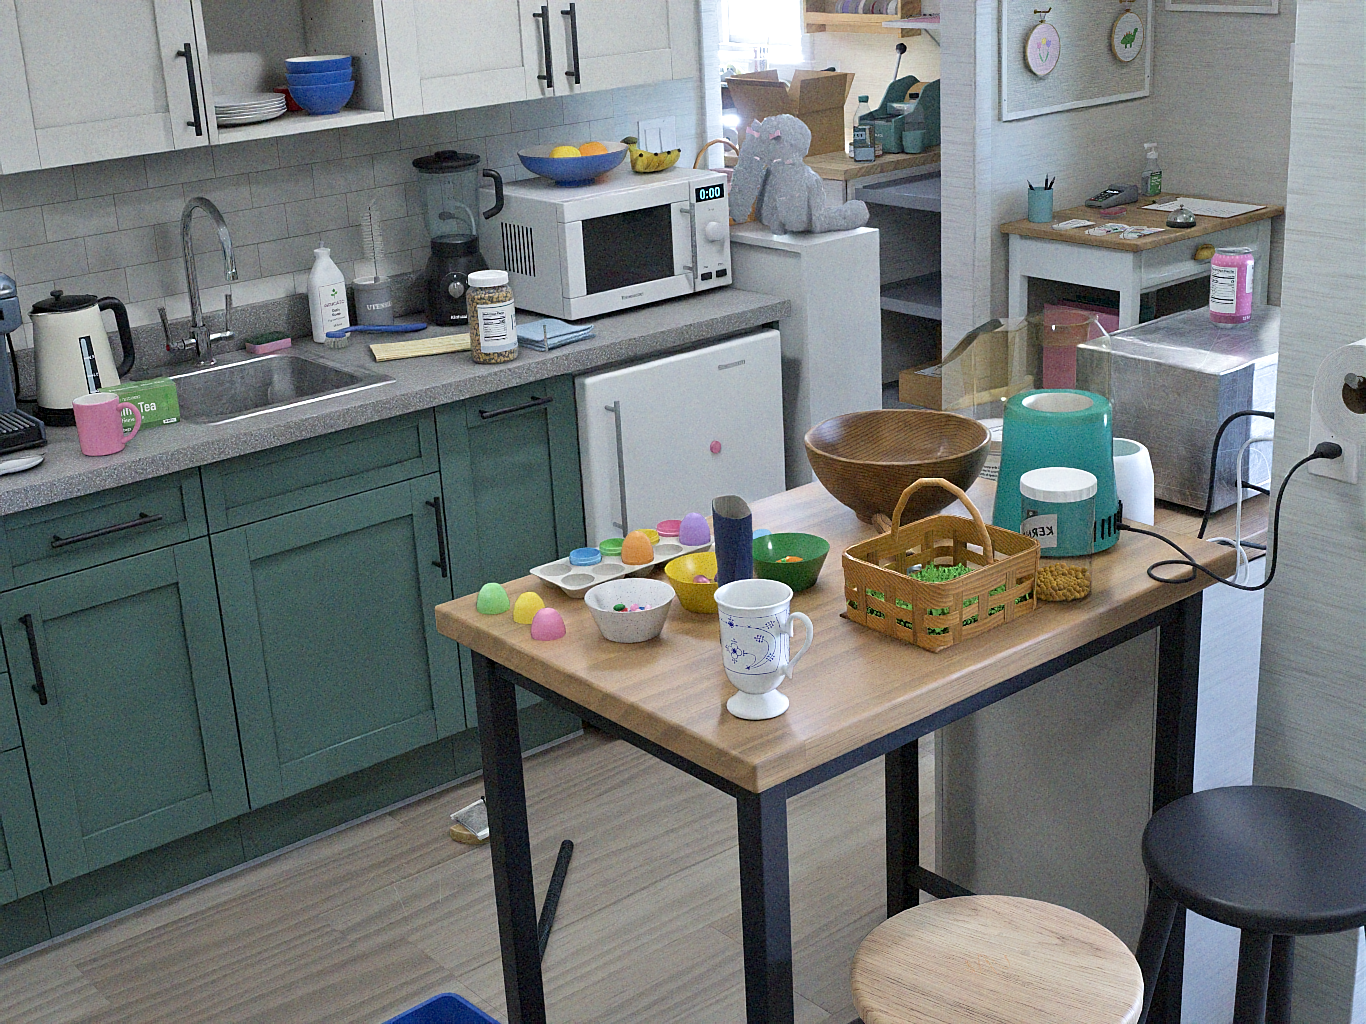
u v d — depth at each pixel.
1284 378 2.272
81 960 3.298
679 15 4.027
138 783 3.331
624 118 4.406
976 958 1.946
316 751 3.567
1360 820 2.172
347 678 3.575
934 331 6.283
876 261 4.210
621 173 4.146
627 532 3.838
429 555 3.624
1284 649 2.376
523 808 2.394
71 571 3.145
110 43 3.234
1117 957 1.929
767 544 2.352
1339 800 2.220
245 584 3.372
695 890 3.426
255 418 3.339
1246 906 2.008
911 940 1.983
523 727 3.968
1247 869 2.086
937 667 2.054
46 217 3.546
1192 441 2.692
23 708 3.145
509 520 3.743
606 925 3.326
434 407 3.553
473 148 4.140
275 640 3.450
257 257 3.857
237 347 3.844
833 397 4.221
